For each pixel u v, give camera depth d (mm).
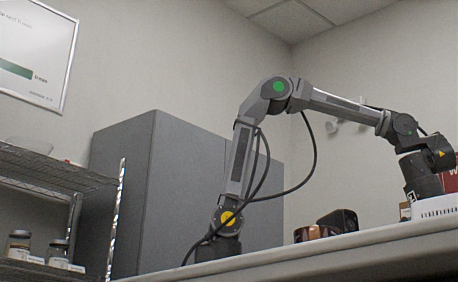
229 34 4594
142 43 3952
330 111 1475
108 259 2872
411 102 4238
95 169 3319
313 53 4934
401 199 4002
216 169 3383
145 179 3054
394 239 852
